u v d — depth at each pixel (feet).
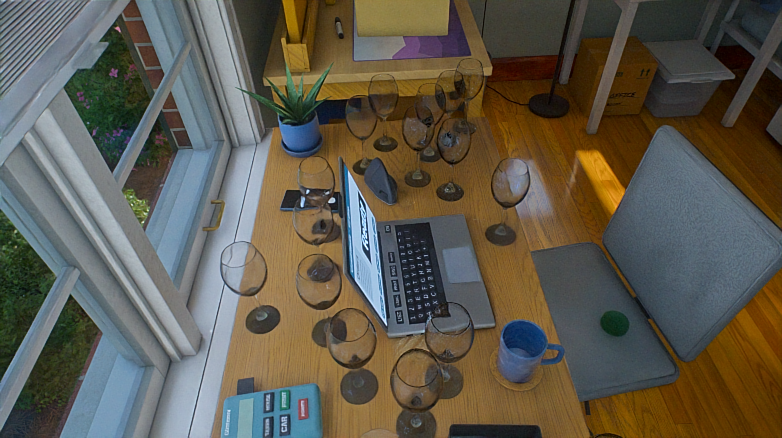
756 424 5.257
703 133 8.790
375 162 4.216
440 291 3.487
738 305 3.499
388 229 3.909
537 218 7.418
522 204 7.634
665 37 9.814
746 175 7.991
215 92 4.646
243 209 4.418
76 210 2.362
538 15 9.349
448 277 3.572
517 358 2.823
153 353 3.152
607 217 7.403
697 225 3.741
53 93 1.767
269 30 6.051
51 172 2.196
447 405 2.967
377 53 5.219
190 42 4.134
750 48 8.796
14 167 2.054
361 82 5.092
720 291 3.583
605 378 4.036
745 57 10.173
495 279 3.614
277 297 3.542
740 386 5.547
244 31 4.877
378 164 4.191
